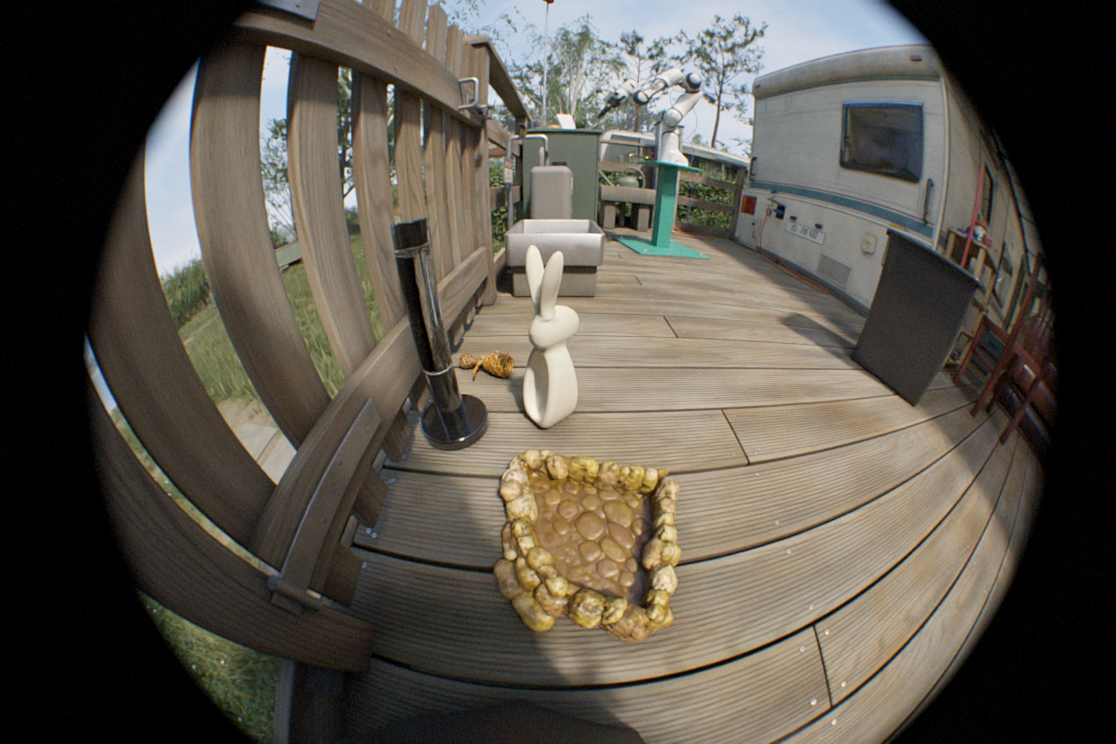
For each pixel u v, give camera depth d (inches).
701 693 6.54
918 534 8.97
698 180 96.50
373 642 7.57
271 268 5.88
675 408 21.96
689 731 5.00
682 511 14.76
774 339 32.50
